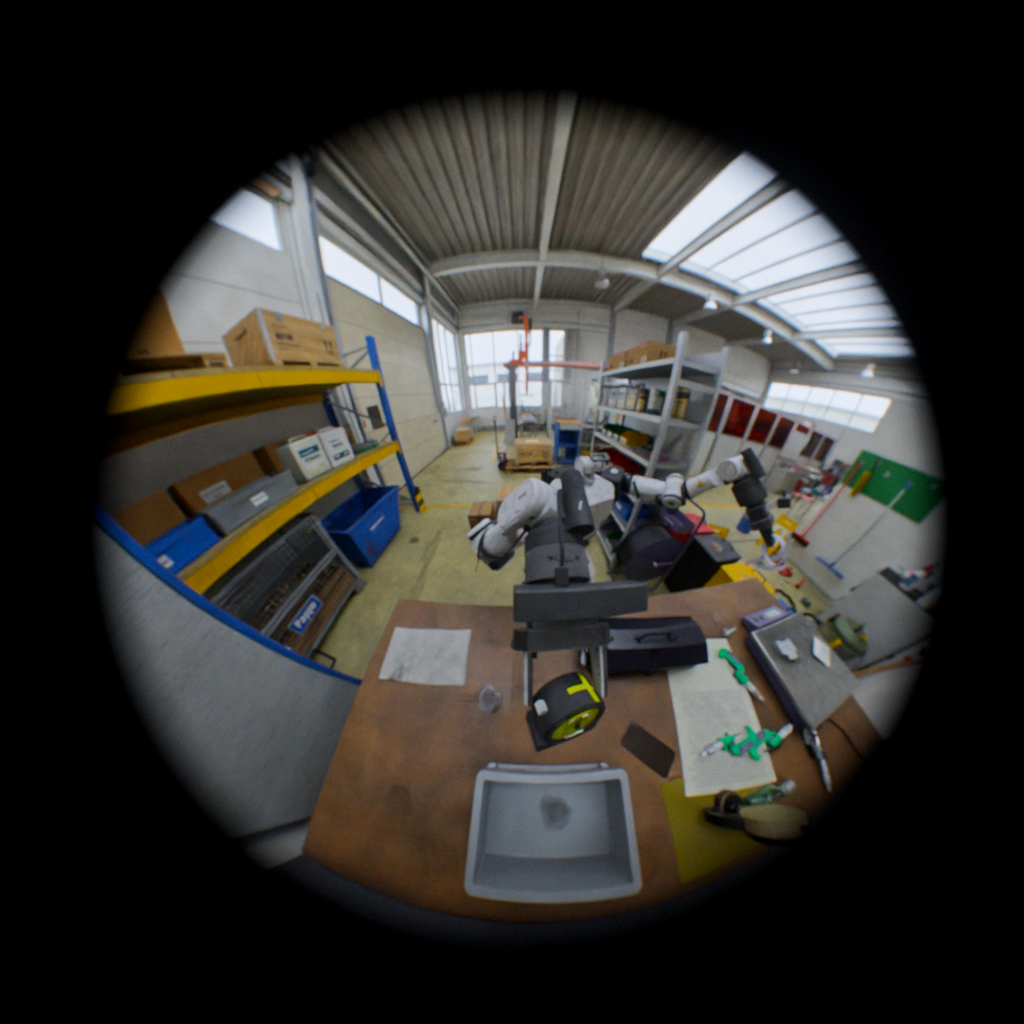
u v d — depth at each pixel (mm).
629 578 1466
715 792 153
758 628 391
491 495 3205
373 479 2746
